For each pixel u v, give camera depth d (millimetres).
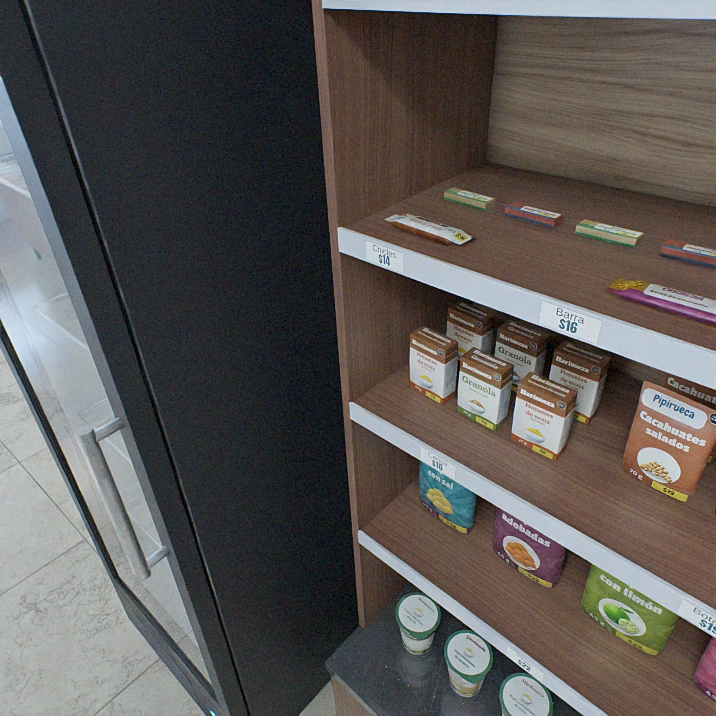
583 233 719
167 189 754
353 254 768
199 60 724
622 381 960
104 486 879
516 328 907
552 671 901
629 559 690
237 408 996
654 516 739
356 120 722
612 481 787
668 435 719
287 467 1163
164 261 788
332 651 1630
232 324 918
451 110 856
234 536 1119
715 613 630
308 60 843
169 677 1751
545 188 860
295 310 1013
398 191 834
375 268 860
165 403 878
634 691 875
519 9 488
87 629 1887
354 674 1242
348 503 1396
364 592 1245
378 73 721
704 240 694
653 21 731
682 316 555
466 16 804
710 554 692
